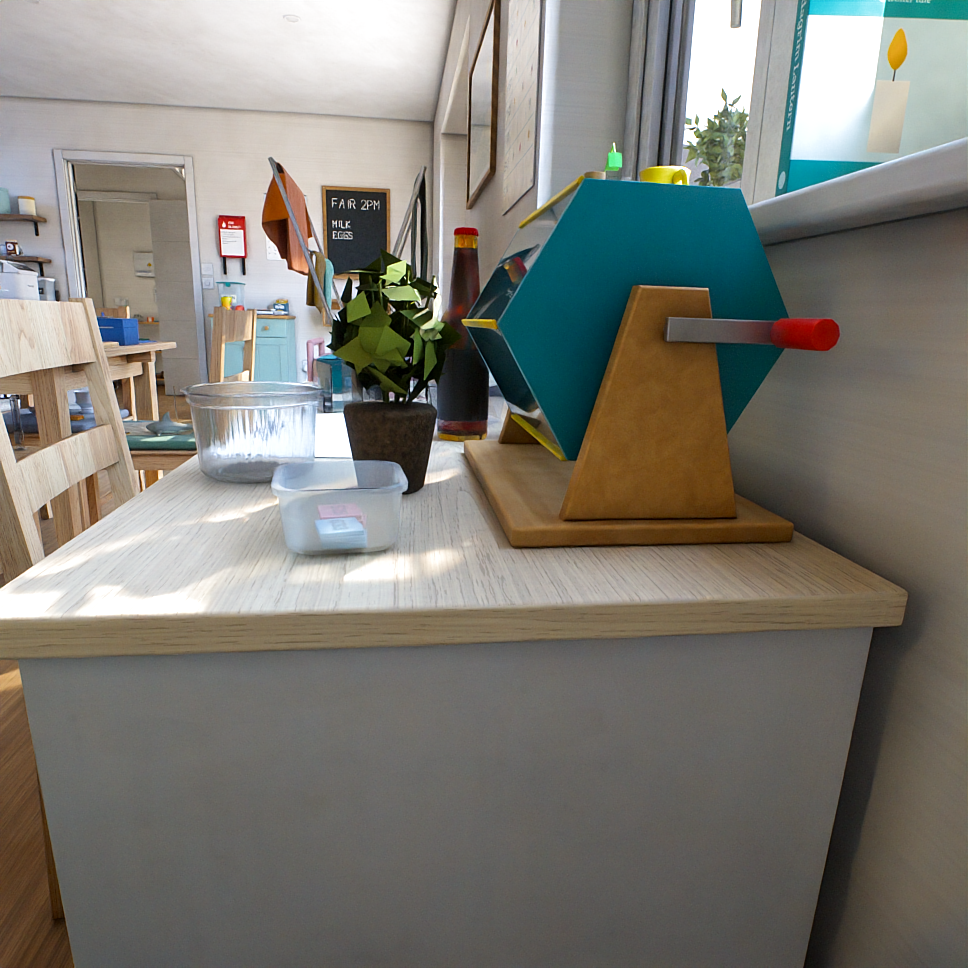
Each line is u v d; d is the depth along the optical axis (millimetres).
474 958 395
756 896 414
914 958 372
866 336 412
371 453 498
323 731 342
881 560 401
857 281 420
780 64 802
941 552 355
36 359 916
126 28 3537
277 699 334
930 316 362
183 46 3770
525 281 401
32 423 2203
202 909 360
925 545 367
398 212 5266
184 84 4405
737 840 399
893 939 389
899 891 385
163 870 351
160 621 300
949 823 349
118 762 331
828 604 346
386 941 383
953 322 346
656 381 397
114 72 4200
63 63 4055
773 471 517
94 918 353
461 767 359
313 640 312
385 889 373
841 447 437
